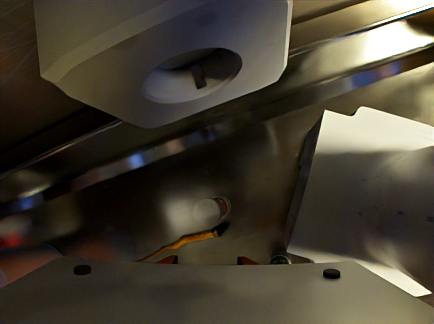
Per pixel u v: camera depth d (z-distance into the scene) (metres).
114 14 0.067
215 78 0.123
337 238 0.175
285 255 0.242
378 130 0.176
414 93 0.239
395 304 0.062
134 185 0.292
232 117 0.263
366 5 0.161
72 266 0.089
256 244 0.259
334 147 0.181
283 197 0.258
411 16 0.156
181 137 0.273
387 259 0.139
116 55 0.075
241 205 0.266
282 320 0.059
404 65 0.238
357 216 0.169
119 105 0.107
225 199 0.257
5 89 0.138
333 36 0.164
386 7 0.158
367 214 0.153
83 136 0.196
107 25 0.067
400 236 0.109
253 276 0.088
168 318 0.059
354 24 0.162
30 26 0.104
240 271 0.093
